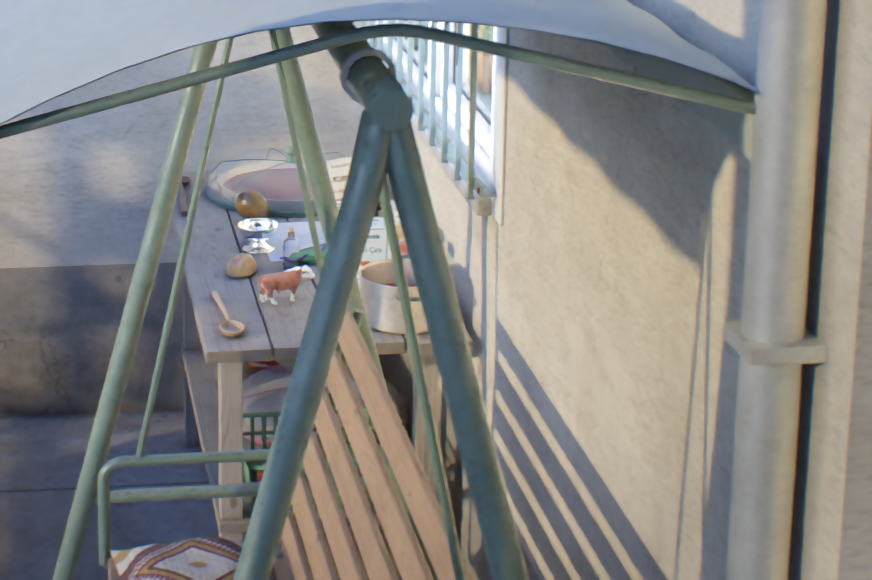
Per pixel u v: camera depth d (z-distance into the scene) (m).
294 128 3.914
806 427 2.526
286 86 3.895
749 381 2.488
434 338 2.464
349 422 3.755
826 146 2.442
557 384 3.740
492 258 4.251
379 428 3.546
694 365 2.953
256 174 5.542
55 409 5.808
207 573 3.811
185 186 5.472
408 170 2.402
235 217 5.206
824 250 2.455
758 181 2.436
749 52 2.697
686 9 2.953
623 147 3.285
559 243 3.702
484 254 4.326
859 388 2.384
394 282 4.553
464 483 4.587
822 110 2.452
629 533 3.301
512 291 4.078
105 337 5.777
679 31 2.987
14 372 5.768
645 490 3.208
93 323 5.763
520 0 2.565
